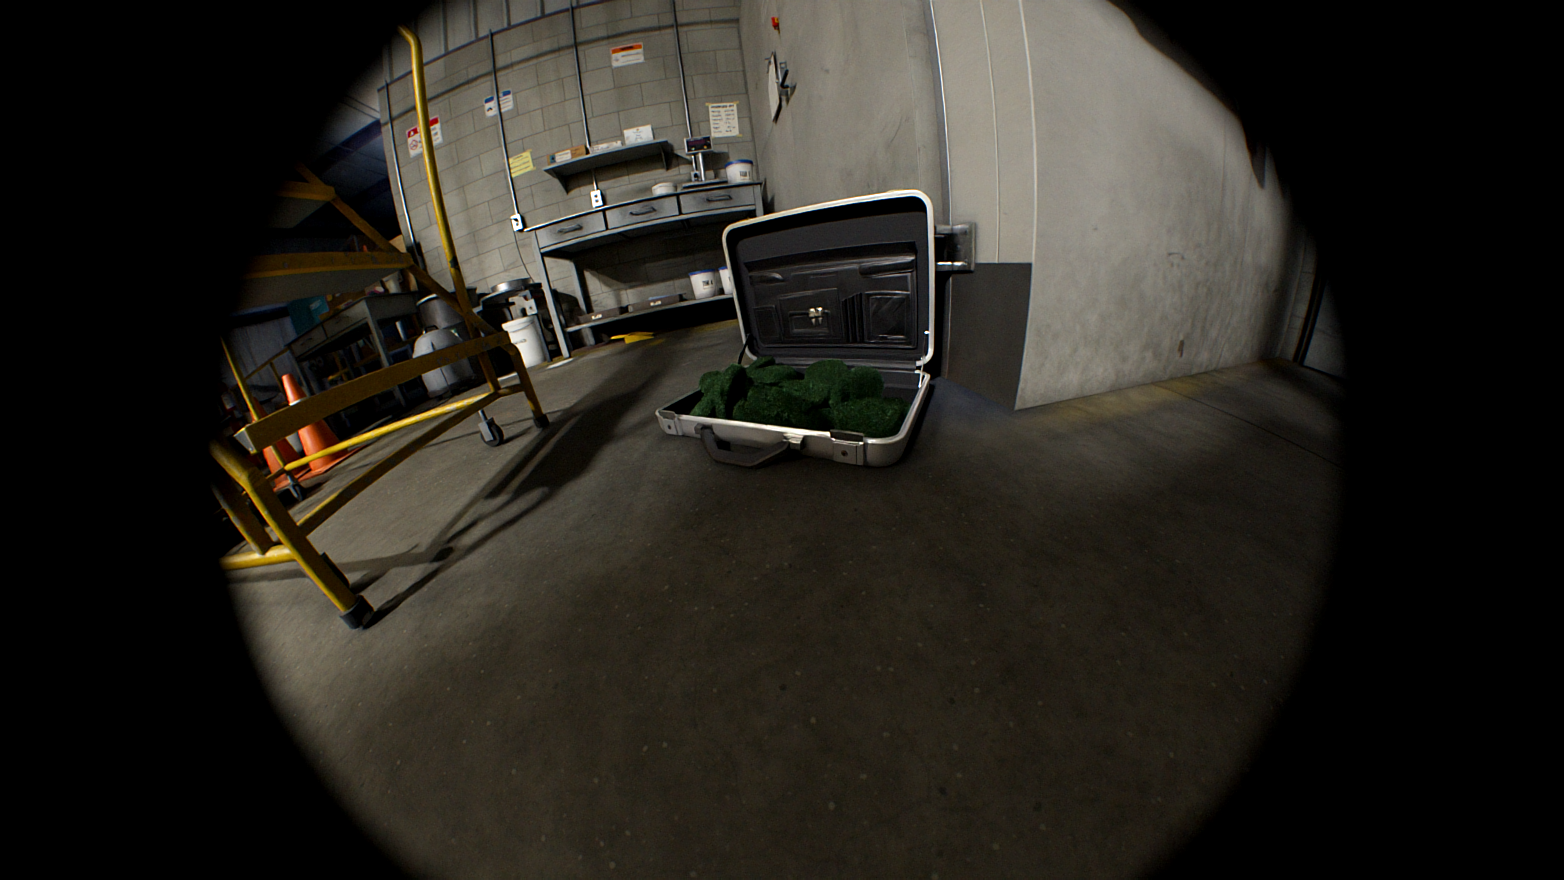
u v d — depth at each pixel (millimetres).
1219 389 512
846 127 715
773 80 1257
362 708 152
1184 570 199
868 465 423
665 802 138
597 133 1864
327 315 1346
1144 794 90
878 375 475
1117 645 170
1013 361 502
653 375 1083
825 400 591
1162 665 145
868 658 211
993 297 508
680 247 2416
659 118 1910
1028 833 99
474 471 582
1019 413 516
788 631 239
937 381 698
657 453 542
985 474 381
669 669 217
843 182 839
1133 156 335
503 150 1730
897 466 423
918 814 122
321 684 157
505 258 2125
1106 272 432
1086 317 466
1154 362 553
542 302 2362
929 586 257
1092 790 105
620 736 173
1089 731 132
